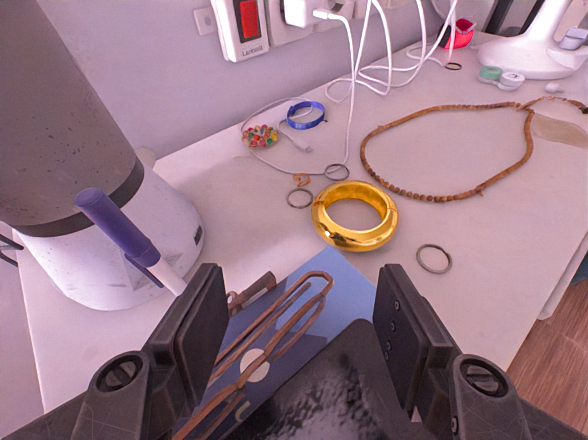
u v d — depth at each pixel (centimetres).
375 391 14.4
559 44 42.5
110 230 9.0
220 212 27.3
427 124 36.2
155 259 11.1
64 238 16.0
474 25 49.6
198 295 8.2
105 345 19.4
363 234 22.1
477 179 29.0
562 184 28.1
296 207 27.1
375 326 10.5
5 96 10.8
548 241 23.6
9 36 10.4
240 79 36.6
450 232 24.7
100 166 15.1
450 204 26.9
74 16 22.9
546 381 78.1
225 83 35.5
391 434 13.2
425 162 31.2
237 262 23.4
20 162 12.2
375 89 42.4
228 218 26.7
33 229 15.2
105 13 24.0
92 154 14.5
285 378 15.7
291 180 30.0
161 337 6.5
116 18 24.7
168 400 6.4
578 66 42.2
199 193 29.2
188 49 30.2
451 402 5.6
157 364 6.7
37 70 11.5
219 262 23.5
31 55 11.2
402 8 49.9
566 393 76.1
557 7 40.2
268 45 34.3
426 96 41.2
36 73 11.5
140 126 31.6
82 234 16.3
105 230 8.9
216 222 26.5
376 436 13.2
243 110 39.9
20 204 13.5
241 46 31.0
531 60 42.7
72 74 13.2
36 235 15.7
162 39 28.0
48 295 22.1
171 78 30.8
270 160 32.5
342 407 14.0
